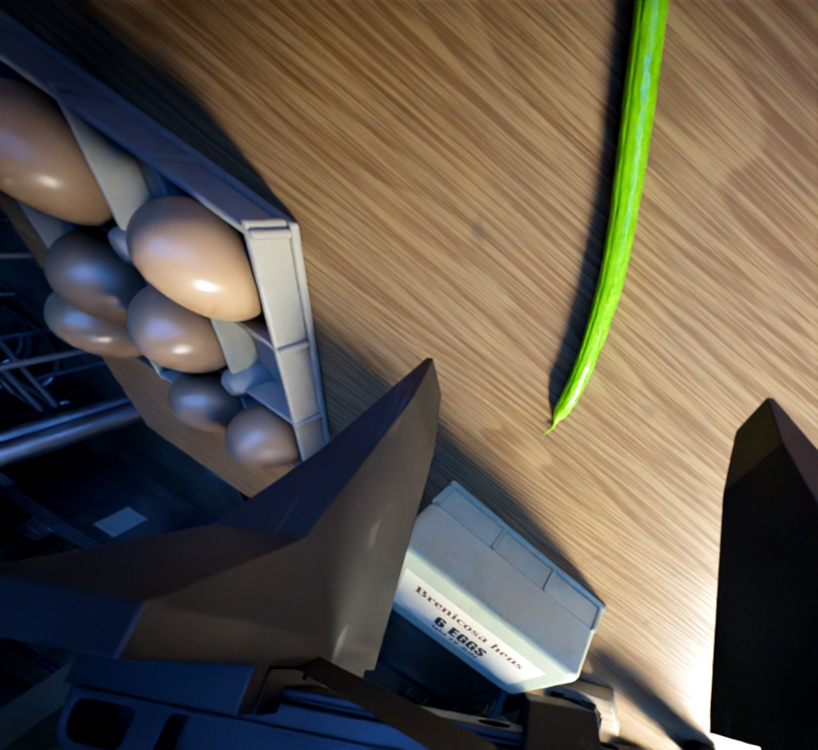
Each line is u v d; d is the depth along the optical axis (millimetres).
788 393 113
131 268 180
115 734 58
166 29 120
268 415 214
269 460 223
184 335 177
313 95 114
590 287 117
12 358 348
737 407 122
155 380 305
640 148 87
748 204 89
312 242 150
